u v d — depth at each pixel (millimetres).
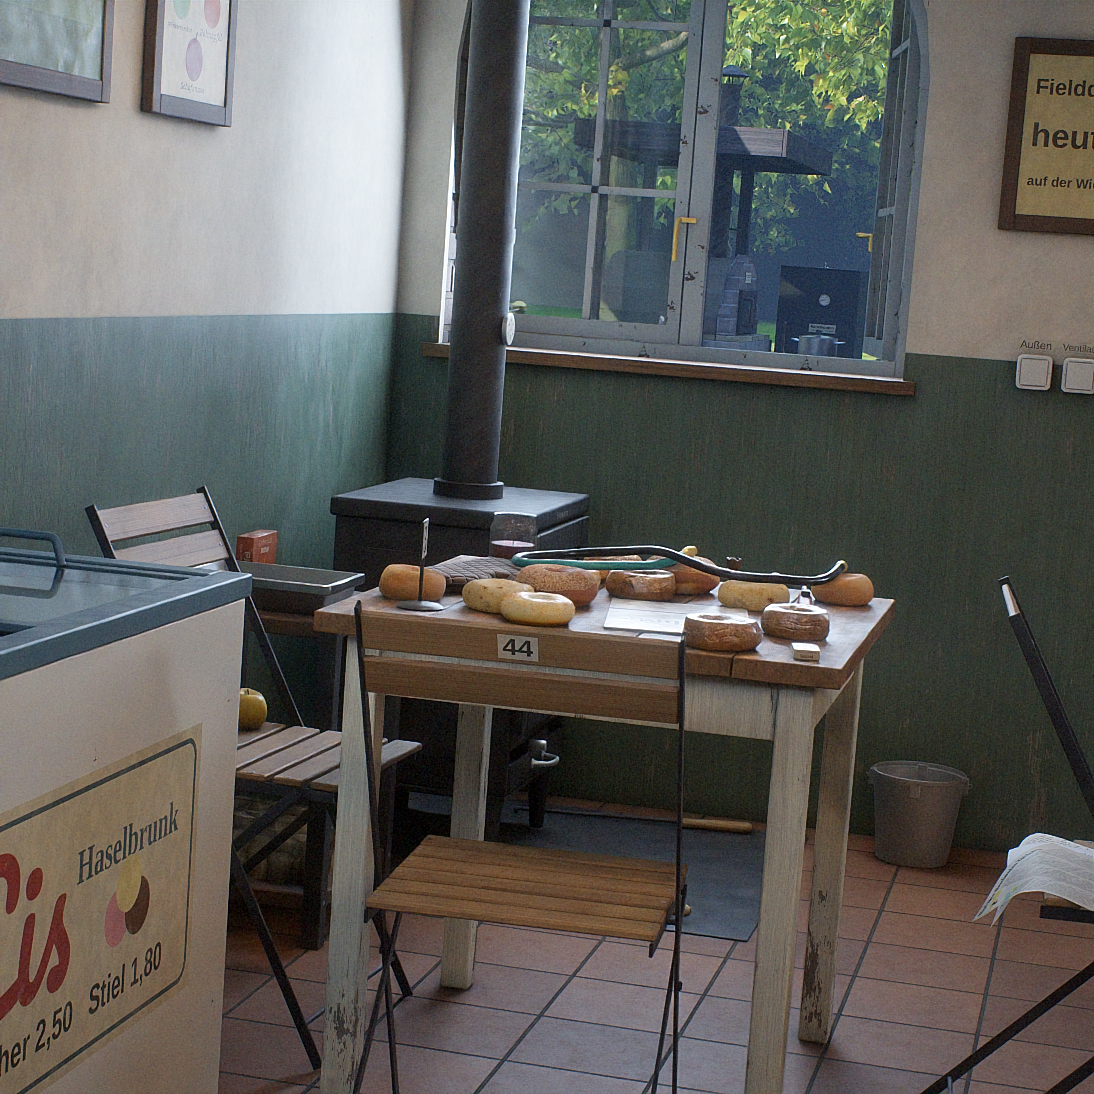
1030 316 5186
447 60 5447
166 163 4149
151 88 4007
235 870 3609
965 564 5276
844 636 3440
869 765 5378
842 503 5329
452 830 4021
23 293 3661
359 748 3374
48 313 3753
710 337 12959
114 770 2648
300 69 4755
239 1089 3502
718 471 5391
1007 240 5181
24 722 2412
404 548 4756
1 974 2417
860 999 4158
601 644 2783
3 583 2834
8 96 3549
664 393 5403
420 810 5311
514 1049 3766
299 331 4898
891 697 5349
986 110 5162
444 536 4733
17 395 3672
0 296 3588
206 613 2876
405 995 3983
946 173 5198
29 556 3049
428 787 4800
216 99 4292
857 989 4216
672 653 2771
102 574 2965
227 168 4428
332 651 4146
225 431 4546
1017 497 5233
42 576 2912
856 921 4664
